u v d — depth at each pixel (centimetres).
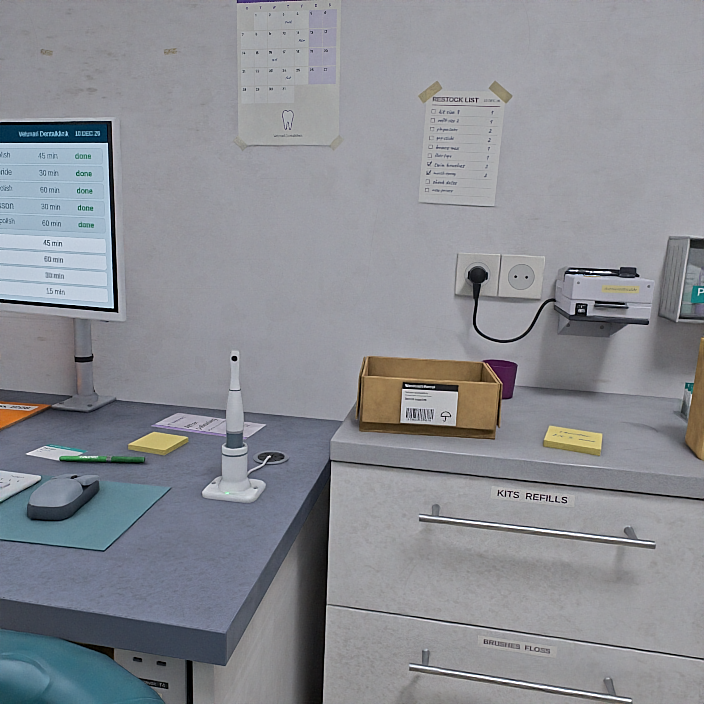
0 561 69.7
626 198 110.9
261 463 102.1
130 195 127.6
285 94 118.0
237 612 62.2
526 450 82.5
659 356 114.9
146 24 120.5
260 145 120.9
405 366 100.1
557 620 82.9
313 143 118.8
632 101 107.8
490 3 108.9
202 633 59.3
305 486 94.0
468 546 83.3
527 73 110.0
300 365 127.9
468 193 115.4
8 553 71.5
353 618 88.4
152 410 130.0
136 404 133.9
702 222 109.4
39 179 96.8
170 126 123.4
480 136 113.2
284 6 115.1
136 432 115.6
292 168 120.6
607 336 115.6
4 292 102.7
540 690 81.1
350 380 126.5
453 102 112.9
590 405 107.4
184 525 80.0
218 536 77.4
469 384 84.6
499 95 111.2
